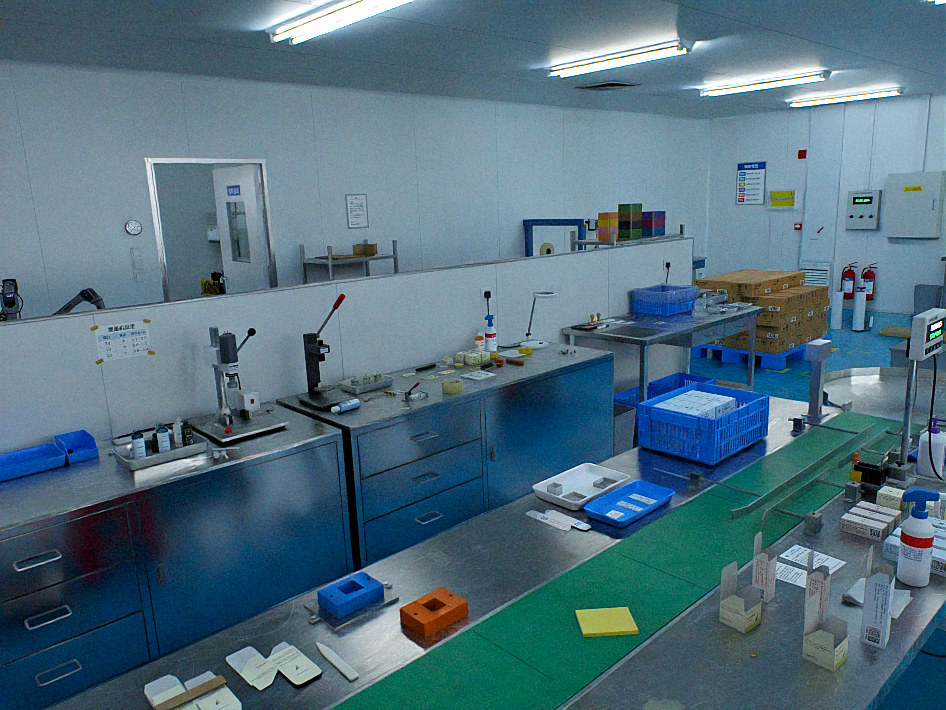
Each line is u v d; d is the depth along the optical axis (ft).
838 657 4.583
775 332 22.056
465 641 5.014
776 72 21.790
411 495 10.731
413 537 10.874
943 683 8.055
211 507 8.584
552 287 15.704
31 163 16.261
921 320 6.707
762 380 20.908
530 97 25.203
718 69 20.817
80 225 17.110
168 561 8.313
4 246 16.124
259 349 11.166
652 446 8.549
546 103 27.037
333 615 5.358
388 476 10.379
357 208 22.281
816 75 21.952
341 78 19.839
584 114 29.007
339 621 5.278
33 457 9.020
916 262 29.938
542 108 27.305
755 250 34.980
